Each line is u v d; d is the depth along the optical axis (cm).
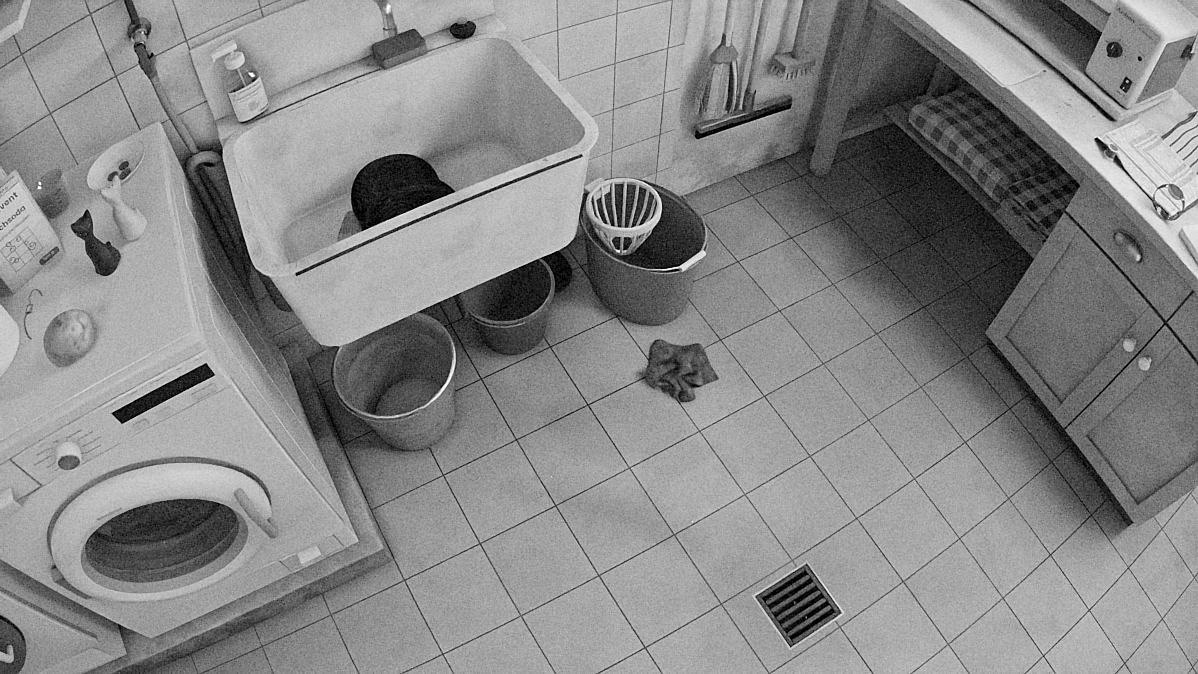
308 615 160.1
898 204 237.6
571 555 172.6
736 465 186.5
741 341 205.9
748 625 165.1
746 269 219.2
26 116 96.9
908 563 173.8
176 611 138.4
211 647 152.8
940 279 221.5
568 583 169.0
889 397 198.5
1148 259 138.2
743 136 225.6
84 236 86.4
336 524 147.4
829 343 206.9
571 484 182.1
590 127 125.2
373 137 142.6
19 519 88.8
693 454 187.7
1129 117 151.0
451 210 117.4
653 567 171.9
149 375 87.3
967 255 227.7
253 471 117.8
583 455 186.3
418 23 136.1
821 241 226.6
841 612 167.4
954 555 174.9
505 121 154.9
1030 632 163.5
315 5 119.6
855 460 188.3
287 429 133.2
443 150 154.9
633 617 165.4
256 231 111.1
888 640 163.3
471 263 132.4
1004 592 169.5
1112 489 173.7
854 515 180.3
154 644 142.0
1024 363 189.7
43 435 81.2
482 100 150.6
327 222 145.0
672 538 175.9
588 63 170.6
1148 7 131.1
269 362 149.7
